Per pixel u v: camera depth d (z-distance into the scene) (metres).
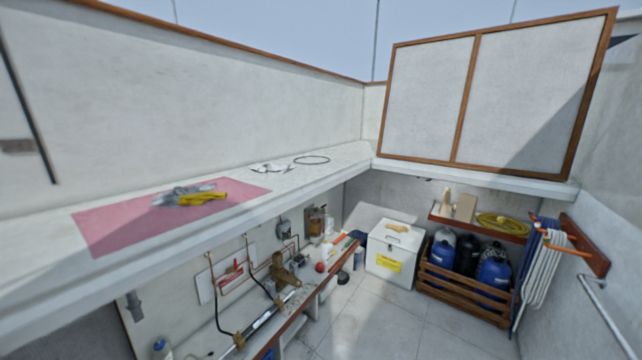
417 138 1.729
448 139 1.605
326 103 2.271
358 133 3.061
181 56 1.114
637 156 0.879
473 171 1.518
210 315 1.284
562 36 1.244
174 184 1.147
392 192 2.465
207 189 1.059
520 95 1.363
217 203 0.918
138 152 1.038
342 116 2.599
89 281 0.522
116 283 0.567
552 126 1.291
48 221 0.753
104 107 0.916
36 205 0.813
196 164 1.275
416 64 1.698
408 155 1.777
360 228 2.850
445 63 1.585
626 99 1.016
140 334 0.988
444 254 1.851
